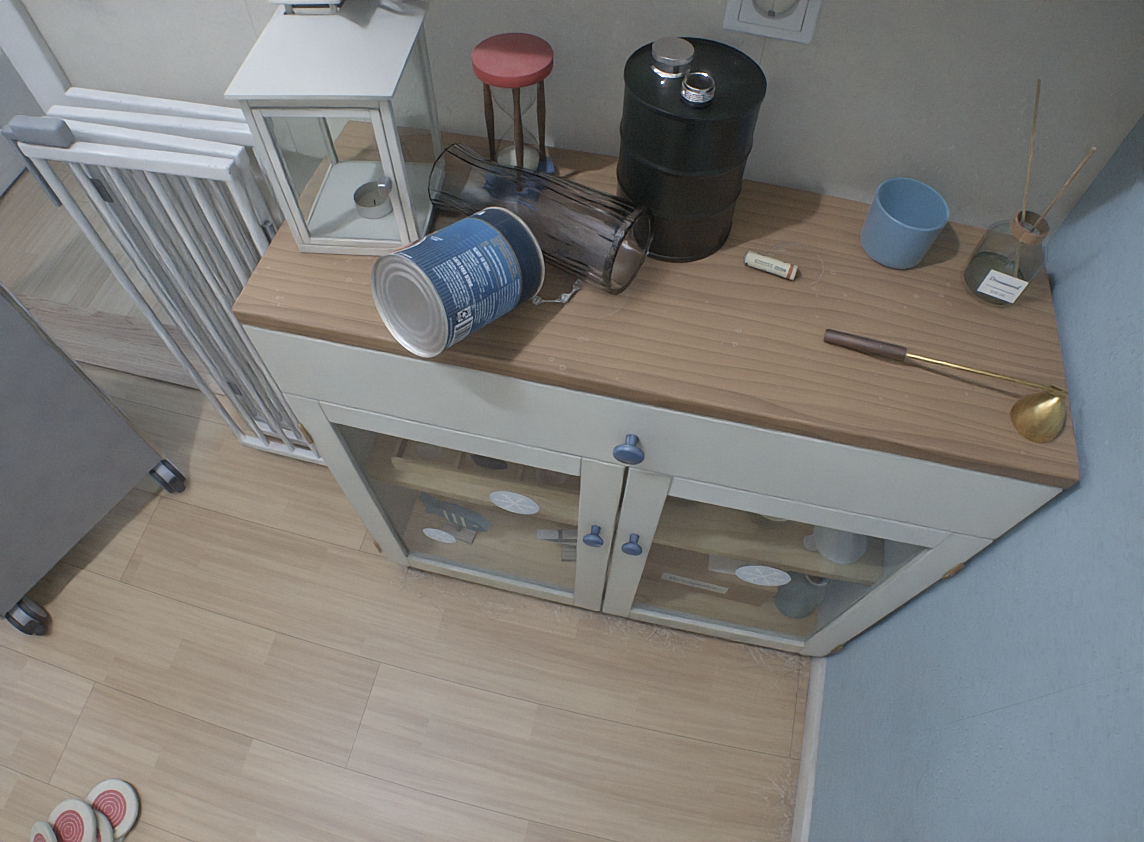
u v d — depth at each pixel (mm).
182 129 762
